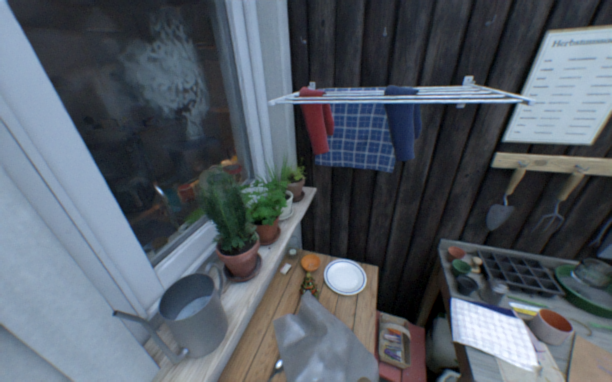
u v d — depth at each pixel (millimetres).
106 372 376
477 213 976
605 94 670
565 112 719
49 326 298
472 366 672
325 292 984
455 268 927
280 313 909
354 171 1087
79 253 396
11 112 304
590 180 796
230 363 762
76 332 328
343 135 912
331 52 875
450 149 891
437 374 1283
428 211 1048
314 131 751
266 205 790
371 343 795
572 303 822
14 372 281
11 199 254
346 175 1105
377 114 834
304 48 899
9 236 255
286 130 1011
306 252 1203
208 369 475
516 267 930
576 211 848
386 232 1189
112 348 381
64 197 367
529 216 922
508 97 496
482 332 733
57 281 301
